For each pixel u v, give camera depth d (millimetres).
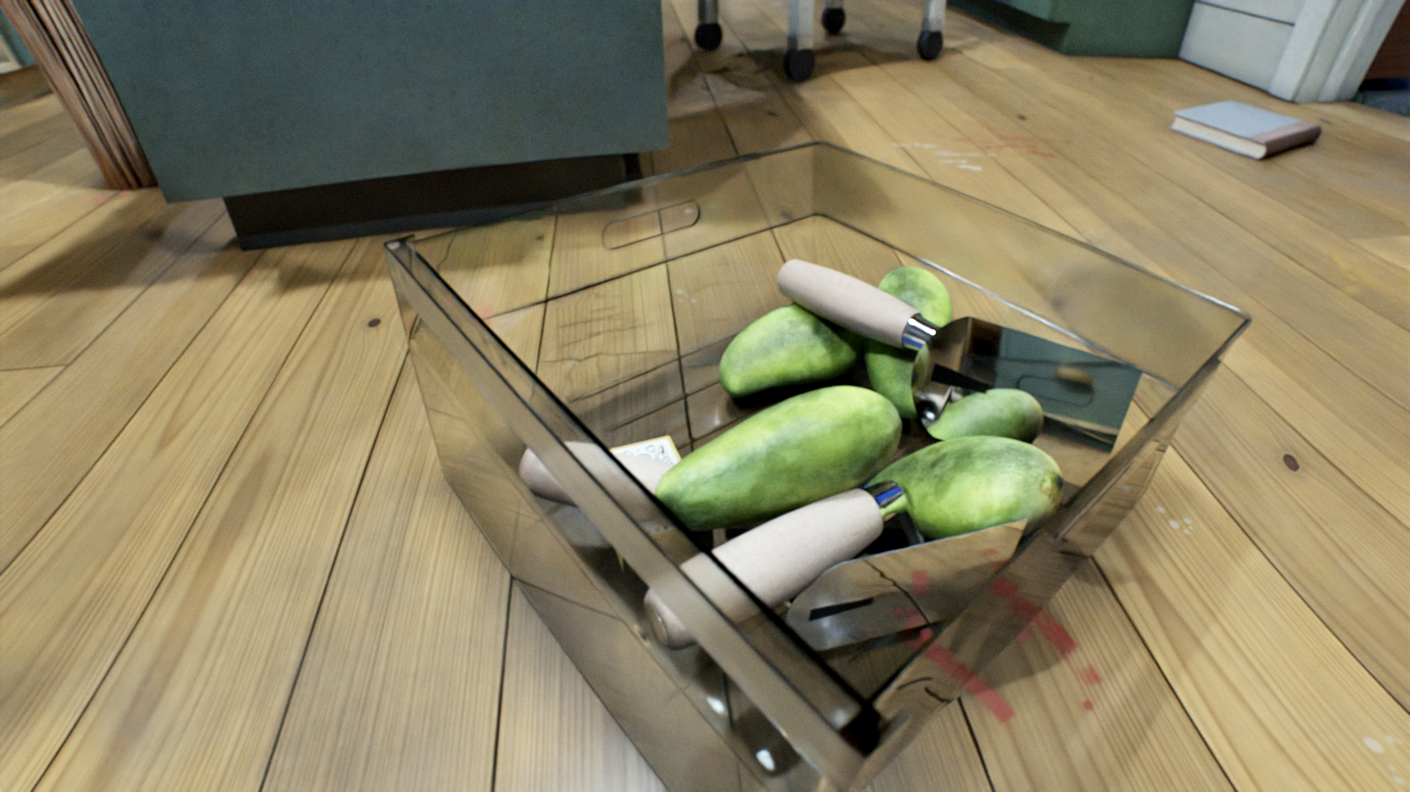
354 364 674
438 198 888
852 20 2005
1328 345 668
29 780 357
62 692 398
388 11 717
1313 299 742
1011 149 1118
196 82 726
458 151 818
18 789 354
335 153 797
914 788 356
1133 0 1626
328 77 746
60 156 1288
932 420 453
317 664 417
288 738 378
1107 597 444
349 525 510
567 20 750
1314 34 1330
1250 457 542
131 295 807
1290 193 993
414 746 377
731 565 330
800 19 1352
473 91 780
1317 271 794
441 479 548
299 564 480
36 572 471
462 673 415
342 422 604
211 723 383
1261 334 685
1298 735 362
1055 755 364
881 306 528
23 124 1499
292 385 649
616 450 498
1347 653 400
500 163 834
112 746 371
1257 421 577
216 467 560
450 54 753
